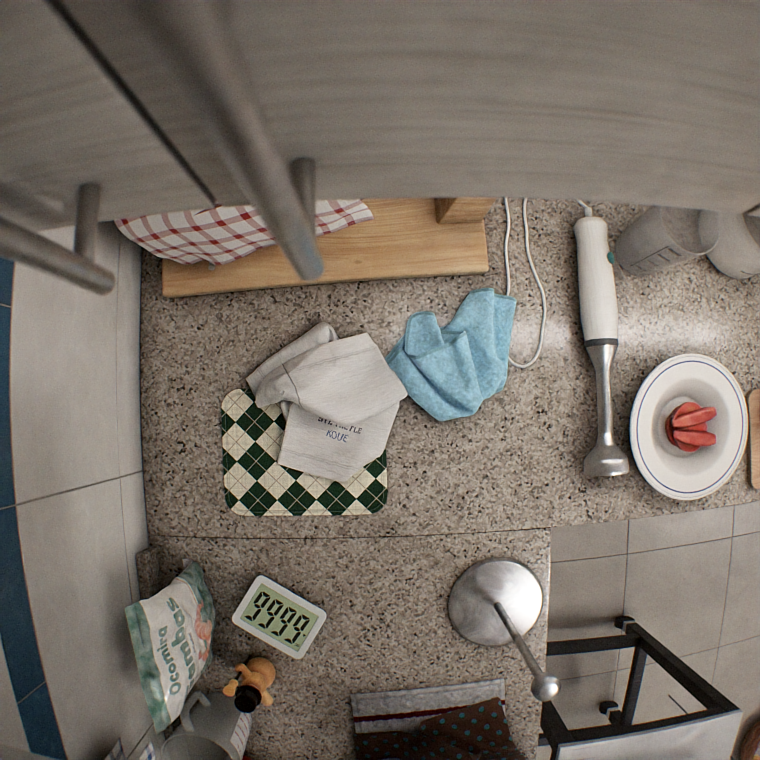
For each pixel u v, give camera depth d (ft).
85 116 0.487
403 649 2.572
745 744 5.197
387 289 2.632
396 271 2.529
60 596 1.732
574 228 2.546
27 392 1.656
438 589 2.581
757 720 5.360
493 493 2.594
